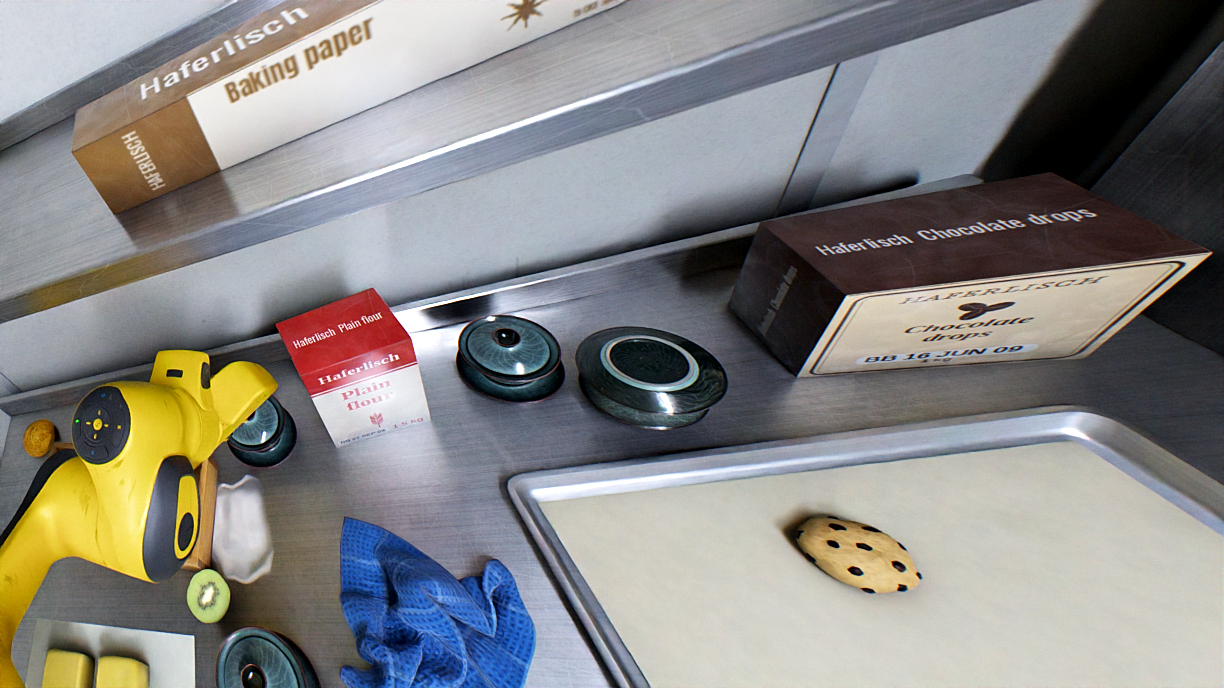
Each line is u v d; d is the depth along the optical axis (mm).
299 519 662
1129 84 476
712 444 516
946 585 396
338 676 541
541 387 615
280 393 796
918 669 378
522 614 492
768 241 501
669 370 514
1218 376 399
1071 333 421
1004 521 401
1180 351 415
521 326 624
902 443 451
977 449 432
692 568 466
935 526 416
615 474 529
